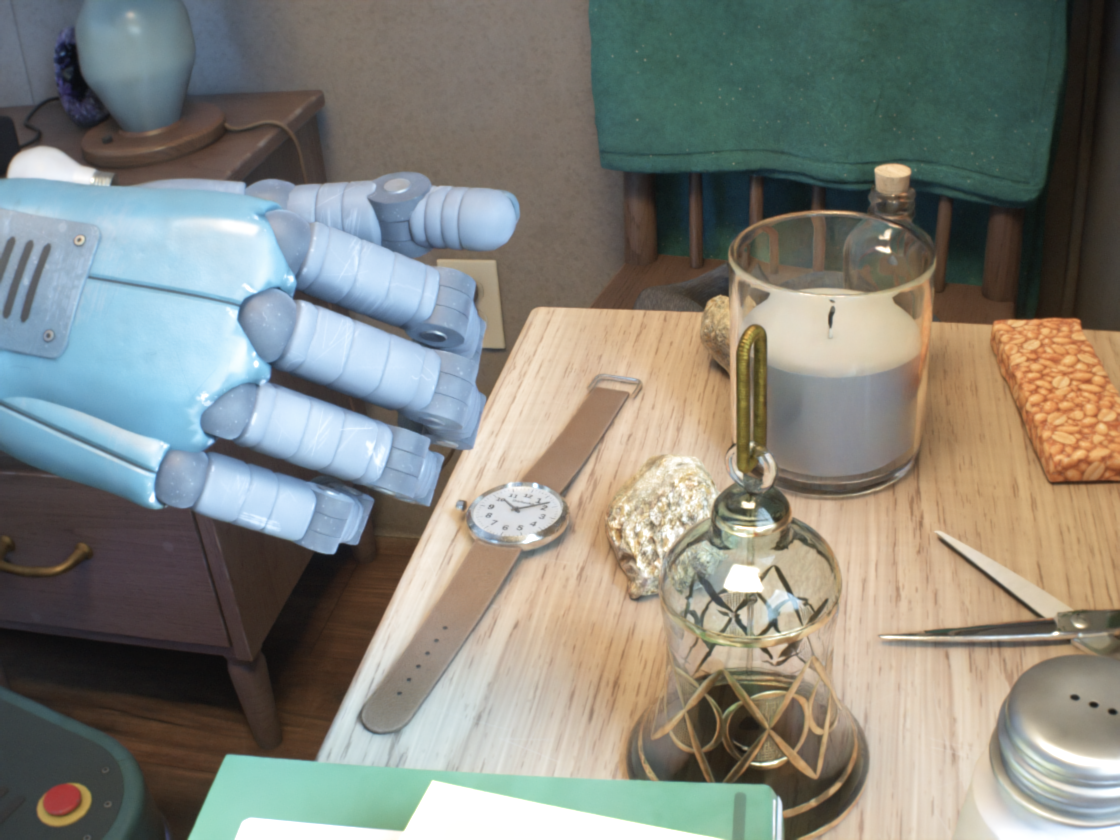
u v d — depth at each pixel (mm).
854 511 504
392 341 313
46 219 300
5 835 995
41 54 1427
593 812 343
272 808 350
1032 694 264
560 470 534
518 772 402
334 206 323
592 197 1400
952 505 502
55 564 1283
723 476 530
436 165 1415
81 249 297
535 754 408
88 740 1087
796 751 365
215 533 1214
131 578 1270
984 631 432
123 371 290
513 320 1504
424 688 433
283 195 325
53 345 292
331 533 315
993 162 1138
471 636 458
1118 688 262
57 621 1332
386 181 328
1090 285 1249
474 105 1367
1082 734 253
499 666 444
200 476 296
